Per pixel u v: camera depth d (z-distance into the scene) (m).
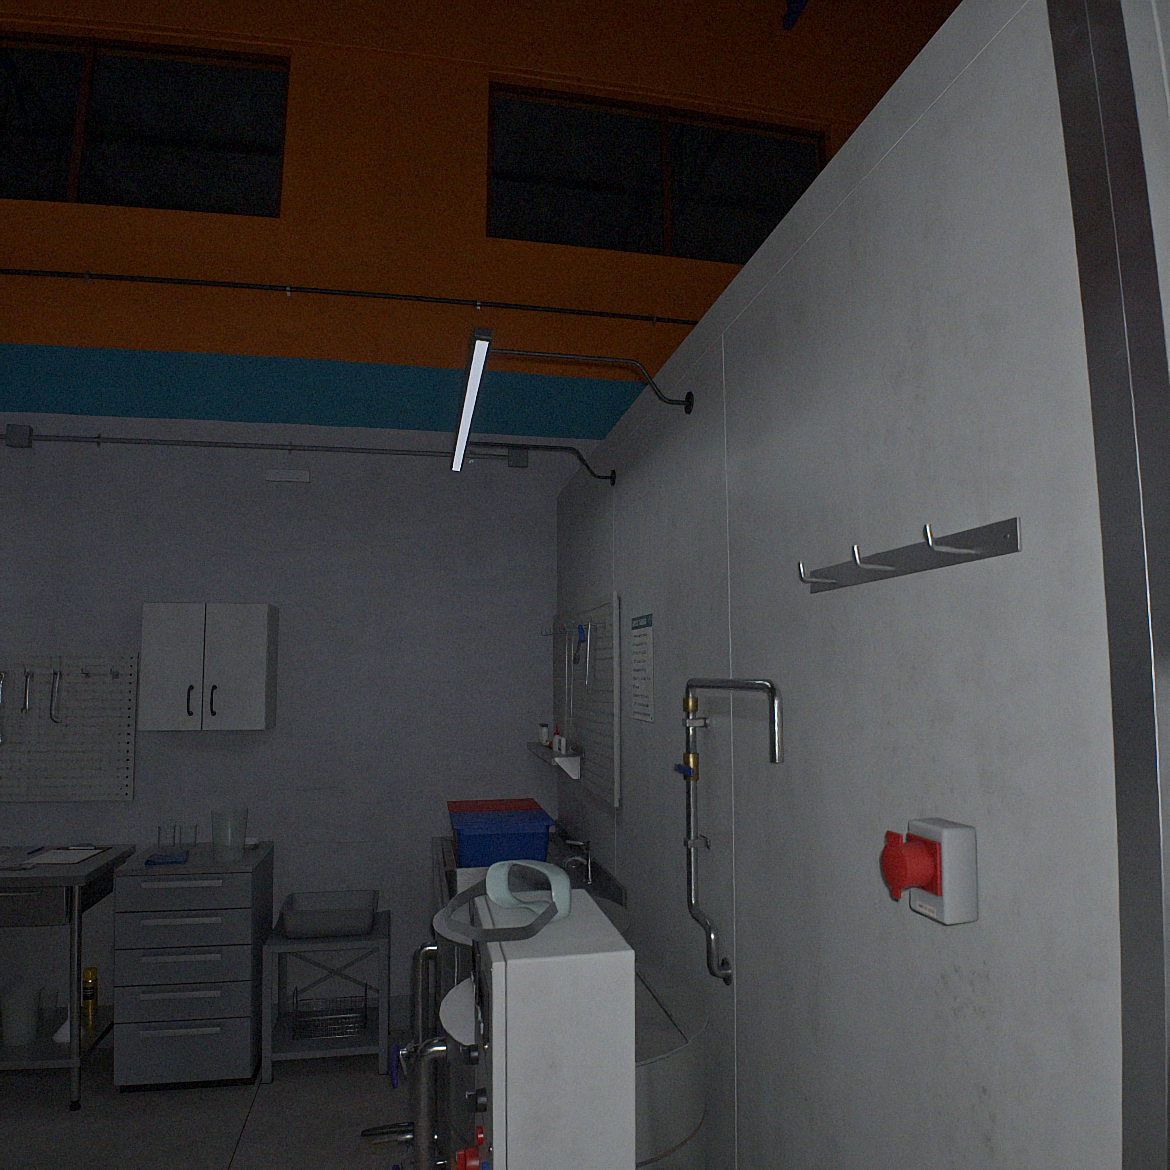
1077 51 0.815
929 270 1.082
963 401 1.014
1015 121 0.913
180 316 3.733
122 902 3.009
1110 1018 0.767
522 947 0.992
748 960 1.640
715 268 4.342
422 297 3.961
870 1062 1.186
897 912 1.134
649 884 2.344
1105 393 0.791
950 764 1.029
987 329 0.968
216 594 3.655
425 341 3.969
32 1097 2.931
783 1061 1.469
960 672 1.014
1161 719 0.731
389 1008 3.602
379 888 3.683
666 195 4.396
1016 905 0.903
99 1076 3.121
